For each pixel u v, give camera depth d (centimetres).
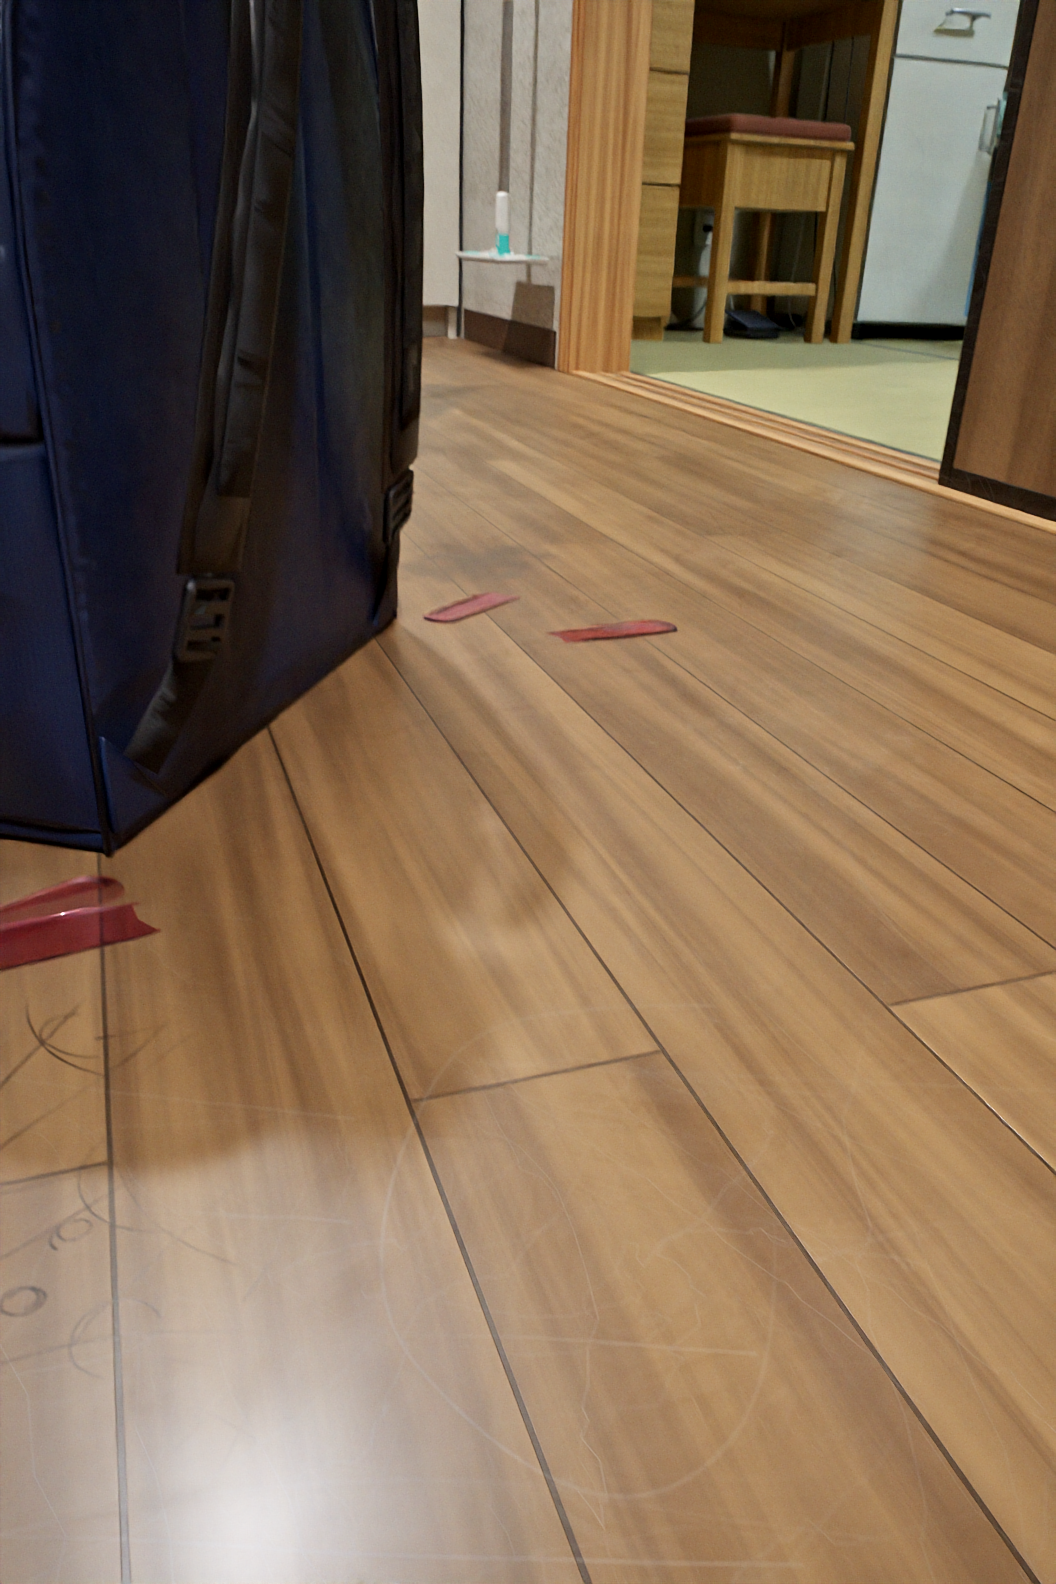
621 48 173.8
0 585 37.2
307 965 36.8
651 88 233.3
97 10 35.2
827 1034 34.7
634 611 72.7
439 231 234.2
